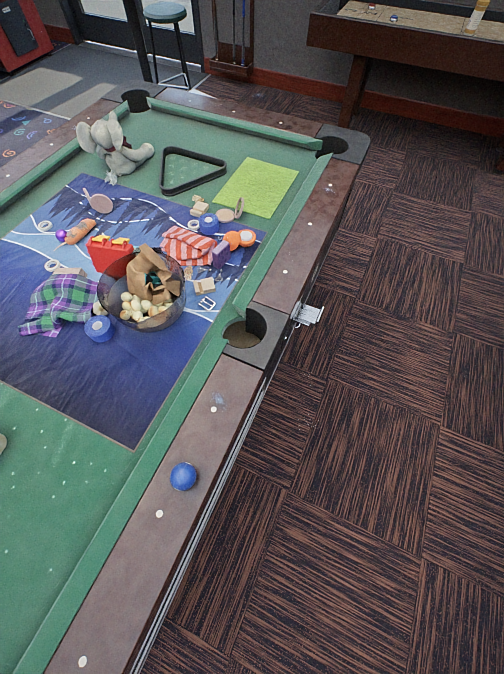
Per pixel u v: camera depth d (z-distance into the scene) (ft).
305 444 4.787
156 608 1.904
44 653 1.709
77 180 4.031
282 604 3.833
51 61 11.620
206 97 4.894
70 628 1.759
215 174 4.038
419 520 4.292
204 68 11.104
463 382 5.317
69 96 10.274
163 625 3.728
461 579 3.969
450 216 7.445
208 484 2.133
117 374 2.680
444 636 3.697
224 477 3.415
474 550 4.124
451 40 6.386
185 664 3.561
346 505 4.377
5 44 10.409
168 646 3.636
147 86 5.052
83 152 4.356
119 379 2.657
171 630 3.706
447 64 6.697
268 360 2.604
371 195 7.819
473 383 5.309
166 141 4.511
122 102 4.799
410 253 6.826
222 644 3.648
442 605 3.840
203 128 4.696
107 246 2.800
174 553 1.937
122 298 2.886
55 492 2.226
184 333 2.890
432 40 6.500
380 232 7.151
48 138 4.275
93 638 1.738
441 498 4.429
